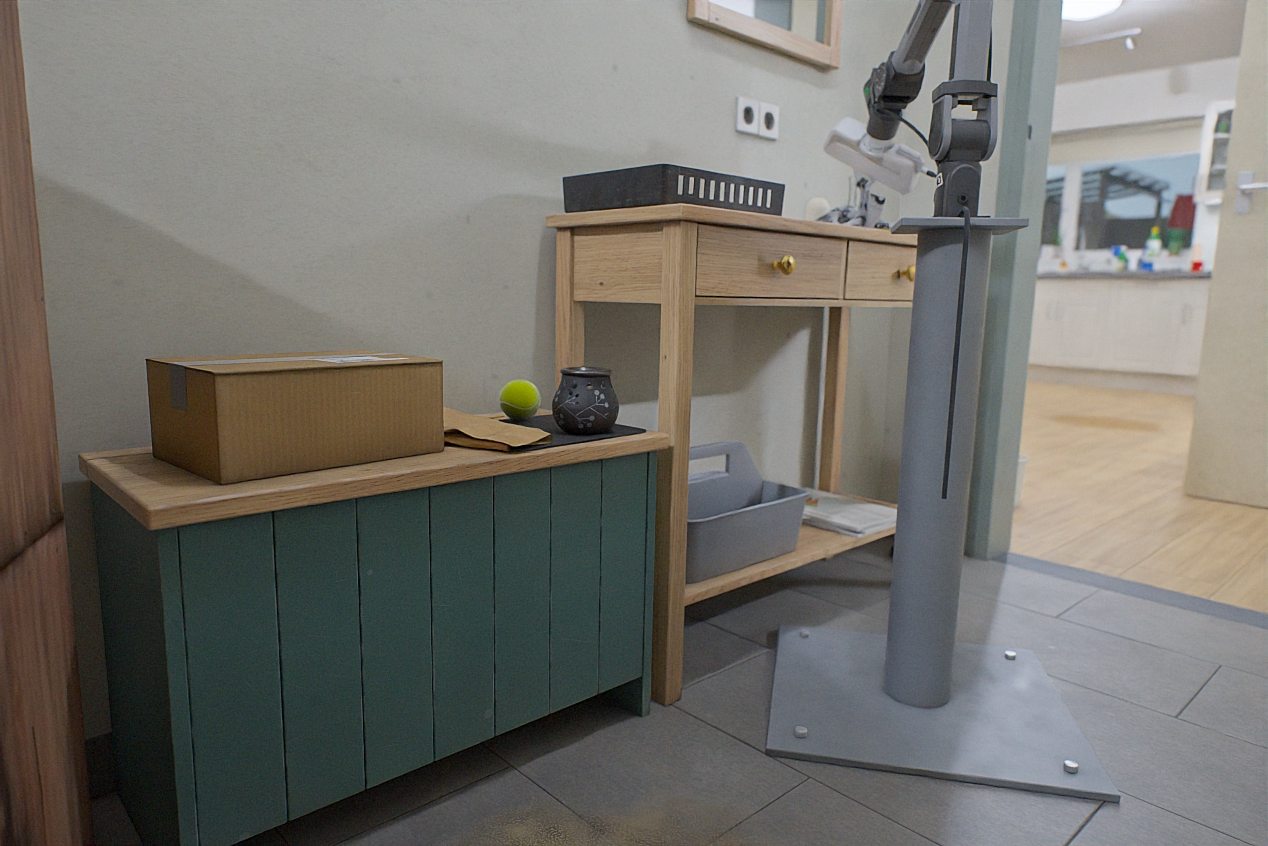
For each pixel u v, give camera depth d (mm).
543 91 1418
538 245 1453
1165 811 1106
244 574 862
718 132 1727
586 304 1545
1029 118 1980
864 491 2322
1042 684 1438
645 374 1675
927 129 2172
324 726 946
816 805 1101
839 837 1037
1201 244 6432
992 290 2076
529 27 1382
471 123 1332
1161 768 1208
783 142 1876
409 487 961
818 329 2066
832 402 2062
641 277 1315
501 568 1089
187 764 846
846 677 1447
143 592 864
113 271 1023
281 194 1147
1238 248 2765
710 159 1721
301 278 1181
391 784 1126
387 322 1279
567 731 1272
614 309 1594
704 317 1773
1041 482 3106
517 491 1090
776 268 1394
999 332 2073
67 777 786
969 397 1271
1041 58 1981
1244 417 2794
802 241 1441
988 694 1397
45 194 966
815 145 1959
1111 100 6874
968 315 1245
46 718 739
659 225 1275
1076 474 3265
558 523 1146
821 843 1025
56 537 777
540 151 1430
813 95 1928
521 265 1434
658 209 1238
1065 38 5889
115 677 1021
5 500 668
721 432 1862
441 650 1041
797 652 1544
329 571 926
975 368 1269
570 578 1174
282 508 864
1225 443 2841
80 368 1013
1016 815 1090
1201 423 2889
